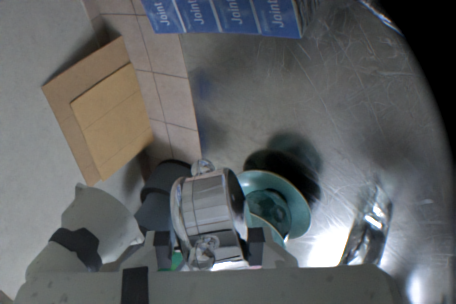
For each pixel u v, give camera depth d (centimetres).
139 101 180.1
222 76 36.3
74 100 158.7
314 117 31.4
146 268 19.3
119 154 191.7
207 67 36.8
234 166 46.2
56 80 149.0
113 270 242.3
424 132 21.1
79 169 183.4
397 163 26.3
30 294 20.0
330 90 27.5
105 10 147.1
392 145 25.6
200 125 44.9
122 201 219.6
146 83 170.1
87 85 159.0
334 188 35.8
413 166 24.6
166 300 17.3
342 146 31.1
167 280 18.3
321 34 23.8
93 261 75.4
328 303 14.2
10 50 130.2
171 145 194.9
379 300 13.1
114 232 76.9
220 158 47.0
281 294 15.5
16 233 170.7
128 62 164.2
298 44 26.5
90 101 163.7
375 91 23.4
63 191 181.6
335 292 14.5
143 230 196.8
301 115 32.5
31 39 134.1
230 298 16.3
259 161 42.2
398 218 30.3
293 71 29.3
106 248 77.0
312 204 40.4
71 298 19.0
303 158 36.5
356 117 27.2
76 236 74.9
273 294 15.7
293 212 43.0
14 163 154.3
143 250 21.9
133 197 226.1
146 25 140.3
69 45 147.9
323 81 27.4
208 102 40.9
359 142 28.9
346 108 27.5
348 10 19.6
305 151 35.6
